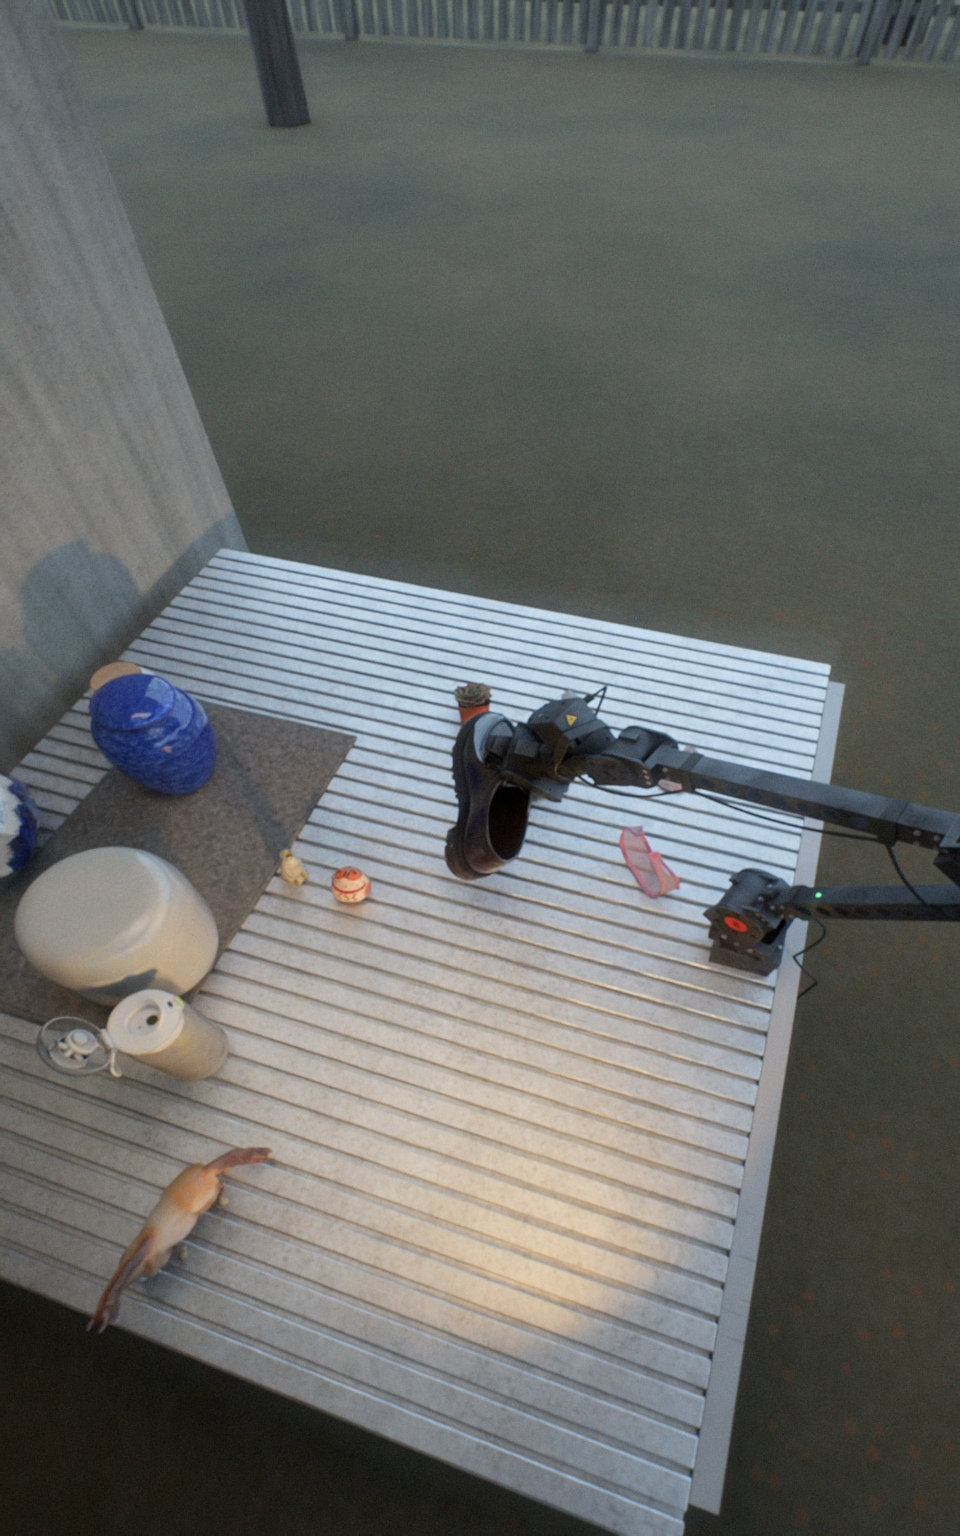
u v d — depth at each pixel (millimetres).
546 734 995
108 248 1386
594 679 1534
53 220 1269
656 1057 1093
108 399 1487
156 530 1723
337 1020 1129
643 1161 1024
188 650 1612
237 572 1754
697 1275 947
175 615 1661
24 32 1137
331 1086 1074
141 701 1178
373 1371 885
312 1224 973
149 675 1222
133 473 1606
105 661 1690
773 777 856
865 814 783
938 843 753
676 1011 1134
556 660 1573
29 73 1162
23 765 1424
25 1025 1129
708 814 1351
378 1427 855
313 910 1236
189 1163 1018
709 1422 858
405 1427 855
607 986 1157
